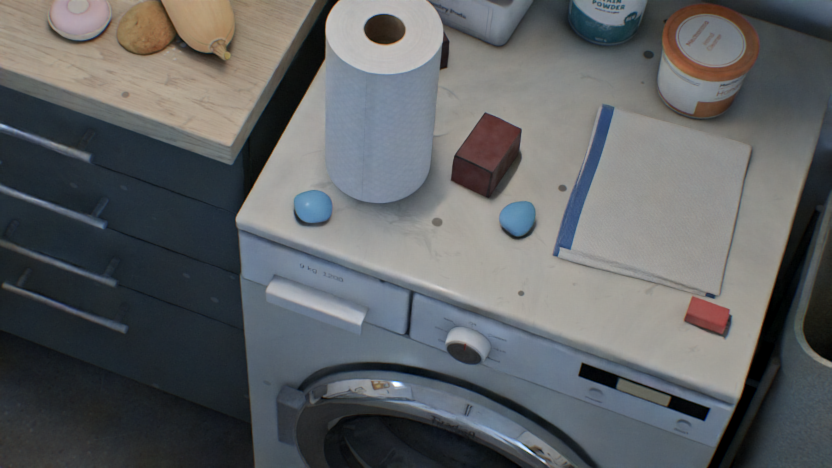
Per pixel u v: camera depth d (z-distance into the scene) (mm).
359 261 1736
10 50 1851
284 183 1790
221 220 1988
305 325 1896
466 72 1902
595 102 1888
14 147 2035
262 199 1775
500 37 1912
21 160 2055
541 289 1729
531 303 1718
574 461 1877
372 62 1600
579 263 1749
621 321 1712
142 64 1852
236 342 2240
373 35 1663
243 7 1914
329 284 1790
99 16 1854
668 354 1691
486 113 1801
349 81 1619
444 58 1886
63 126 1949
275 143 1970
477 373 1835
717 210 1799
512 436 1849
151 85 1834
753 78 1926
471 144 1774
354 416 1943
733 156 1839
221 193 1937
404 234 1760
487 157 1765
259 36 1888
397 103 1635
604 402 1772
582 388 1766
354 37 1618
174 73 1847
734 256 1771
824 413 2066
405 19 1637
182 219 2022
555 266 1748
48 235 2193
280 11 1914
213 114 1815
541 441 1856
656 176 1822
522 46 1932
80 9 1854
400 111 1648
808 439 2135
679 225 1784
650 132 1850
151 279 2184
